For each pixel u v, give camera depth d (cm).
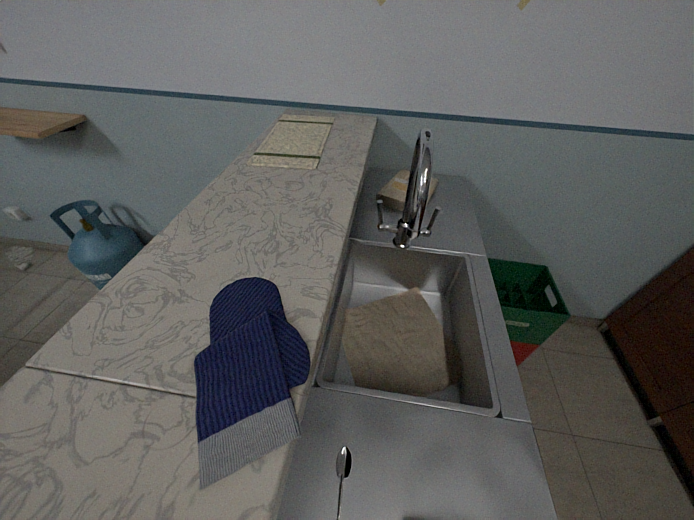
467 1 74.6
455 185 102.2
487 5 74.5
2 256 186.2
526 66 82.4
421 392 66.6
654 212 108.2
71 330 35.6
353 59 87.7
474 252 76.6
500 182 109.0
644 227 113.3
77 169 137.0
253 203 56.9
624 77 80.8
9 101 116.2
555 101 87.5
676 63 77.0
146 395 30.4
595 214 112.5
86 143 125.3
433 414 47.4
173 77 99.6
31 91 111.6
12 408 29.1
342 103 97.3
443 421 46.6
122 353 33.7
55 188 148.7
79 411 29.1
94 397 30.1
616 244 120.9
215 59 93.5
